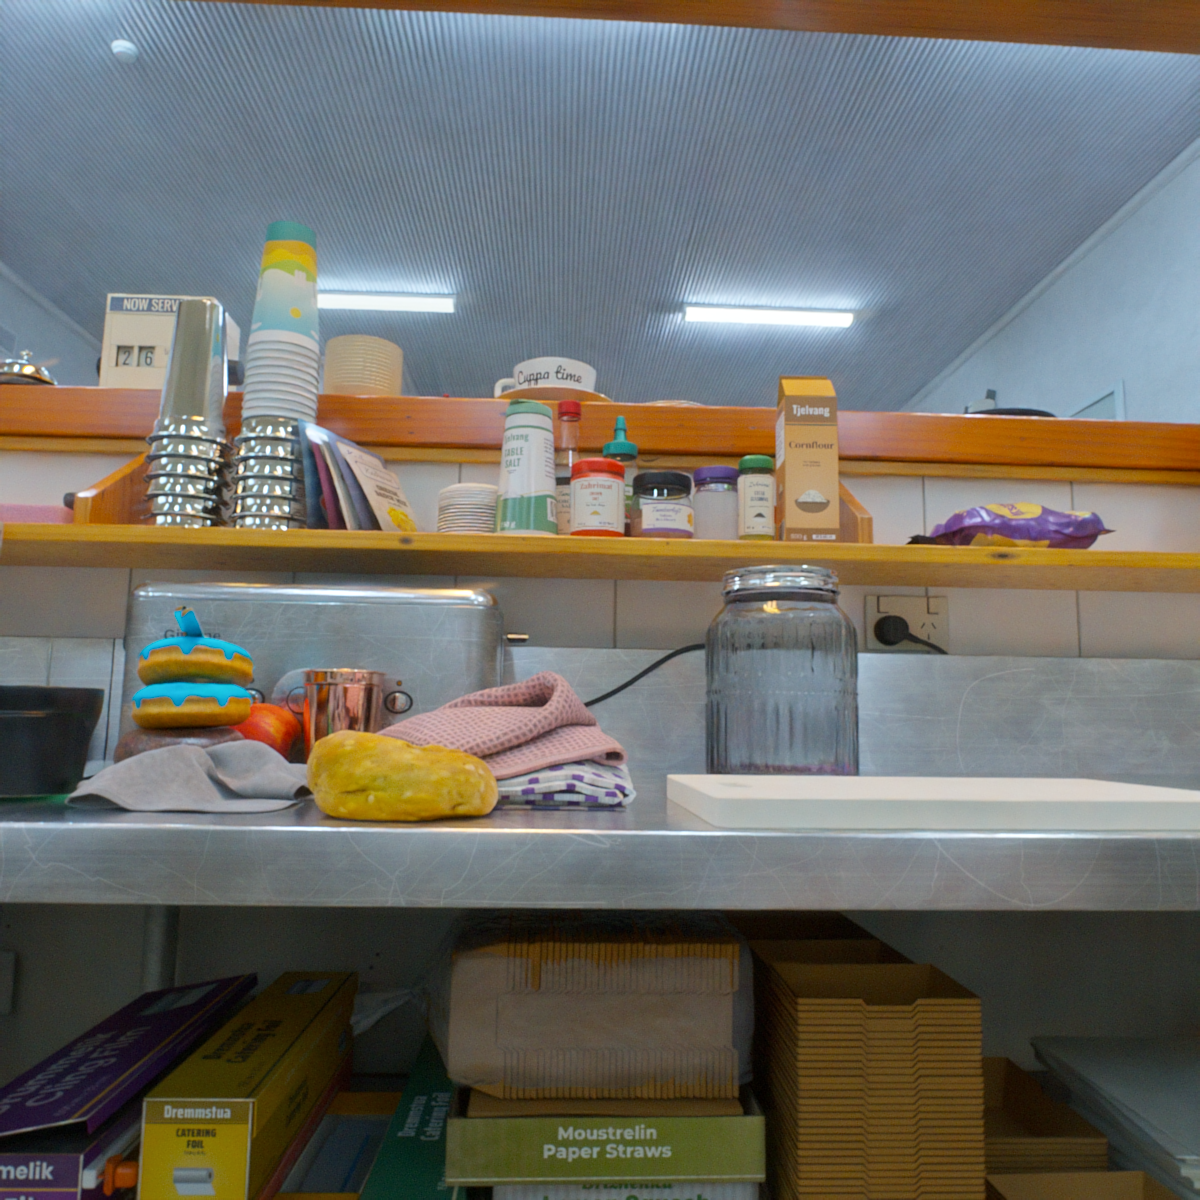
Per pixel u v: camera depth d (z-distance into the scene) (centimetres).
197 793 60.6
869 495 129.0
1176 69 411.4
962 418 128.2
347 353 129.4
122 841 49.3
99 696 65.5
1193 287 467.0
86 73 425.8
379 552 107.5
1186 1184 71.2
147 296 129.7
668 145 473.7
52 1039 115.4
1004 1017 121.6
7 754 60.6
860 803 53.3
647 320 682.0
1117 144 466.1
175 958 109.0
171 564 118.5
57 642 116.7
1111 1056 88.4
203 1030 81.0
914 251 575.6
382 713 97.0
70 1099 65.0
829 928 100.9
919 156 479.5
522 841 50.3
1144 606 128.9
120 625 121.6
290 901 49.3
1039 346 620.3
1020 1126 86.6
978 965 122.2
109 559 115.3
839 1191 62.5
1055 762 121.2
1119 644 128.1
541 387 126.6
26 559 116.3
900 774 113.4
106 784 57.0
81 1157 60.5
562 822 54.3
